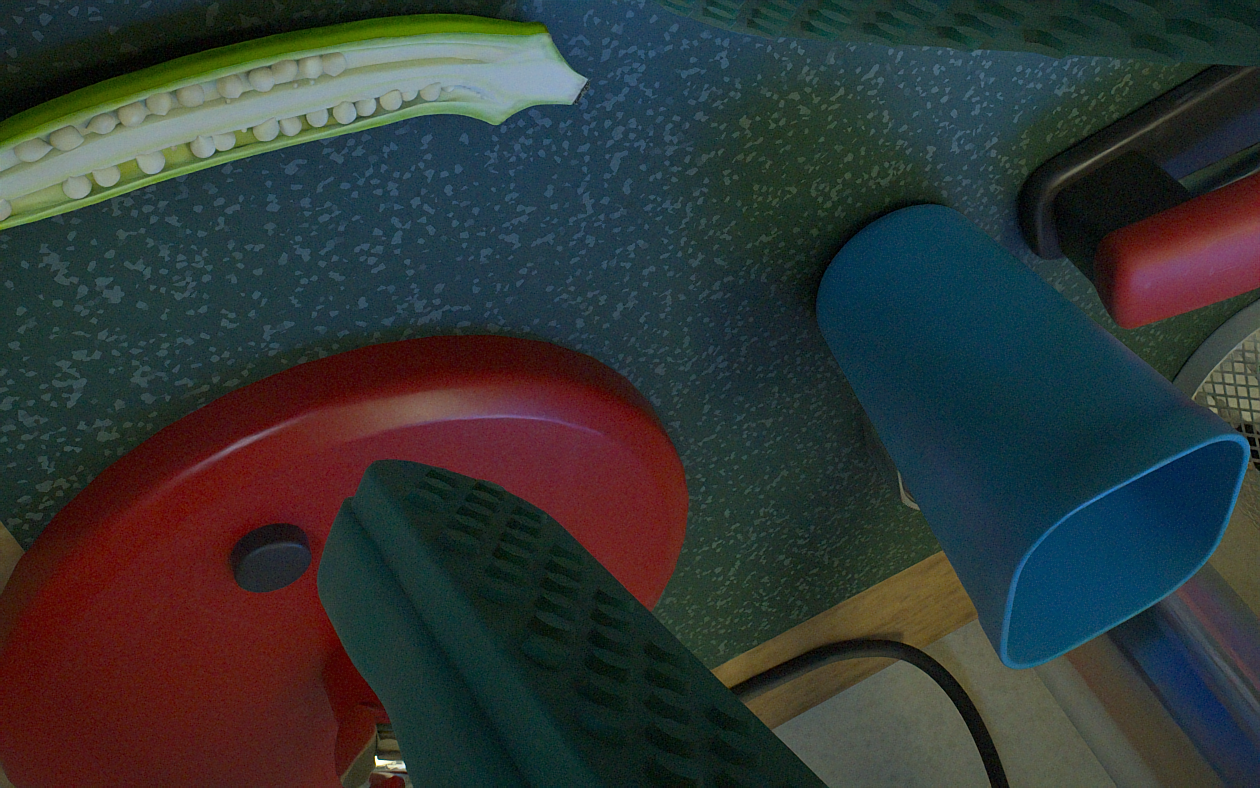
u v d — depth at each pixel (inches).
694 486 14.77
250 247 10.18
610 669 2.94
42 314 9.68
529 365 11.83
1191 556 12.27
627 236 12.00
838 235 13.39
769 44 11.44
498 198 11.04
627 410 12.56
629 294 12.46
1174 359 18.35
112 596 10.65
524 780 2.58
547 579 3.44
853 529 16.97
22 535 10.78
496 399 11.51
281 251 10.33
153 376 10.46
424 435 11.24
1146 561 12.45
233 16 9.02
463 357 11.51
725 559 15.96
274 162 9.84
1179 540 12.37
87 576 10.50
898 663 20.19
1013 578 10.51
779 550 16.42
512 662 2.81
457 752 2.76
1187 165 15.07
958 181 13.78
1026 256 15.18
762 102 11.81
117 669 11.12
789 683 18.68
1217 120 14.82
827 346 14.40
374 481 3.86
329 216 10.35
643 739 2.66
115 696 11.30
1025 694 19.68
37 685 10.86
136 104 8.57
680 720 2.84
